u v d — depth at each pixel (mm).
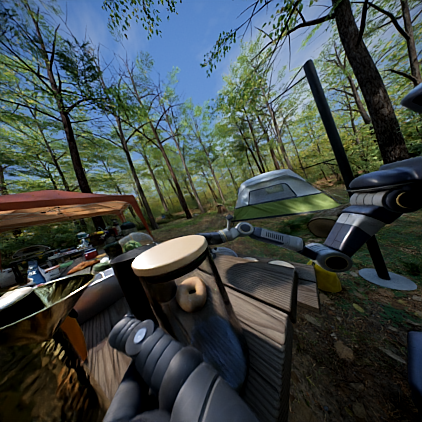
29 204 1891
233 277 314
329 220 1356
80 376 98
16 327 69
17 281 2577
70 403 85
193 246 138
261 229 401
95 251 978
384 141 4233
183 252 126
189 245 146
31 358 79
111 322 259
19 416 67
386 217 303
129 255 291
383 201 302
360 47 4004
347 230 340
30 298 109
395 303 614
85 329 257
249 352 156
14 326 68
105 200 2615
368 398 377
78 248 2005
